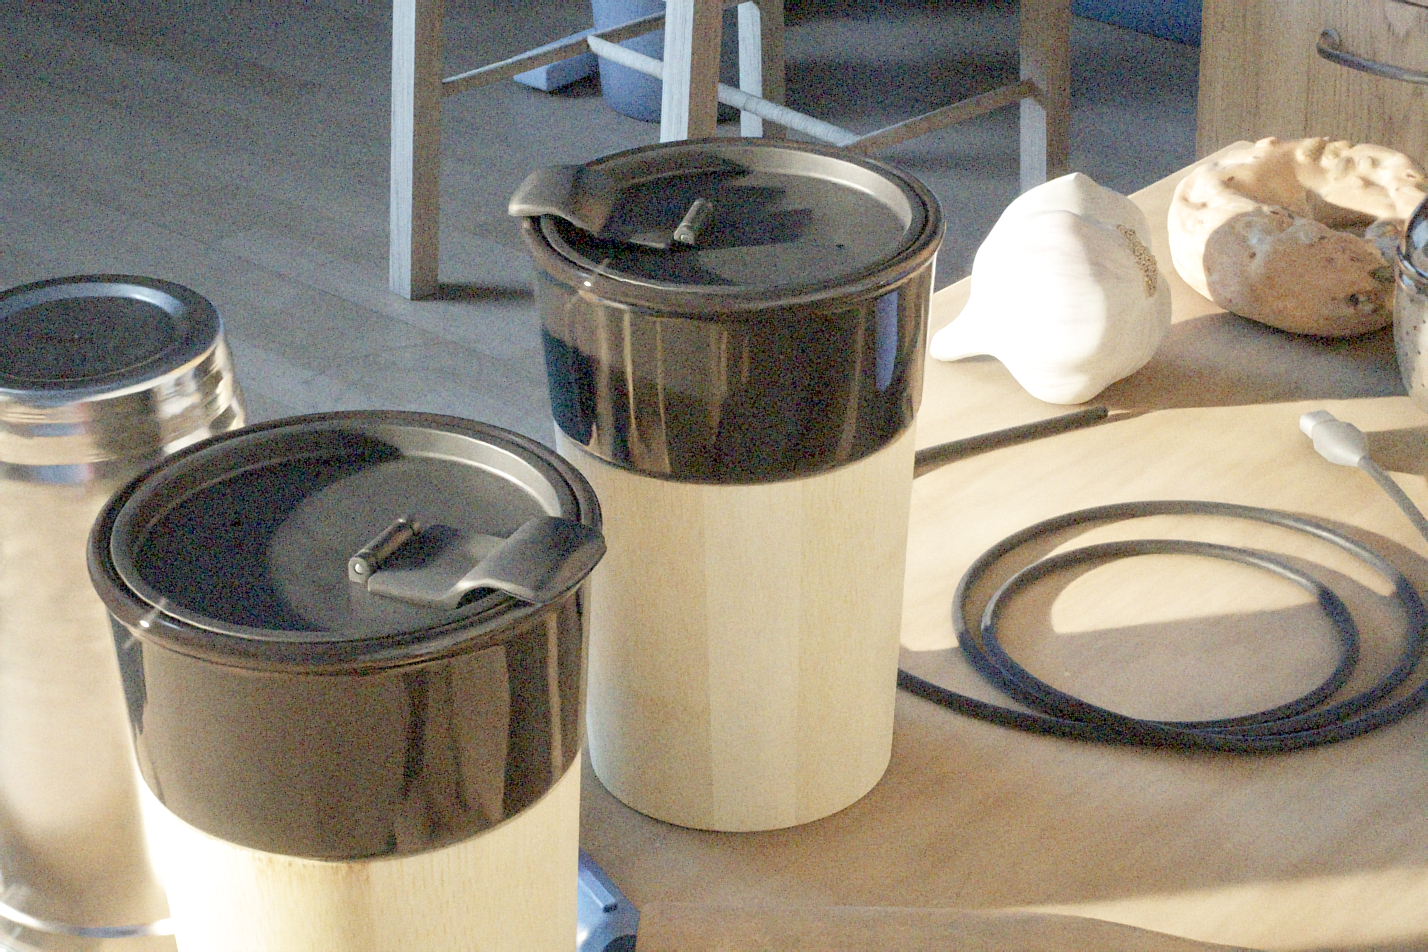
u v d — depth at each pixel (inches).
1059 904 25.31
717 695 25.61
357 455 21.96
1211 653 28.78
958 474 32.03
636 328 24.06
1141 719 27.52
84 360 23.17
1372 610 29.42
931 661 28.76
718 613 25.21
